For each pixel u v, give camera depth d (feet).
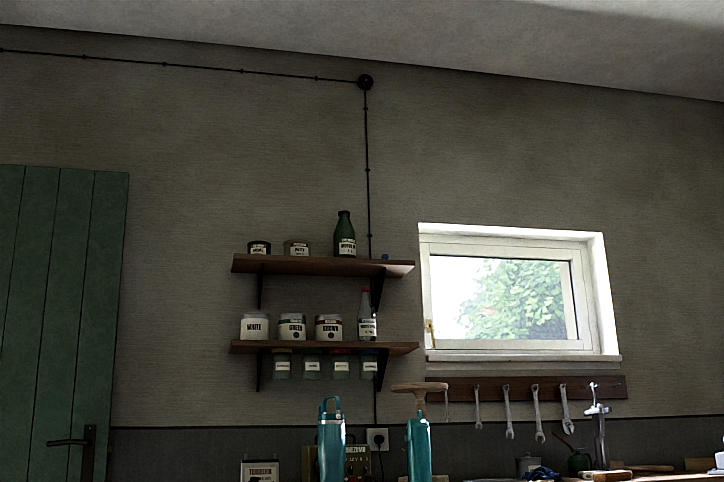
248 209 9.143
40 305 7.731
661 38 9.925
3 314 7.596
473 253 10.212
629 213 10.584
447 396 8.941
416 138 10.087
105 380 7.673
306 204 9.360
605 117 11.053
